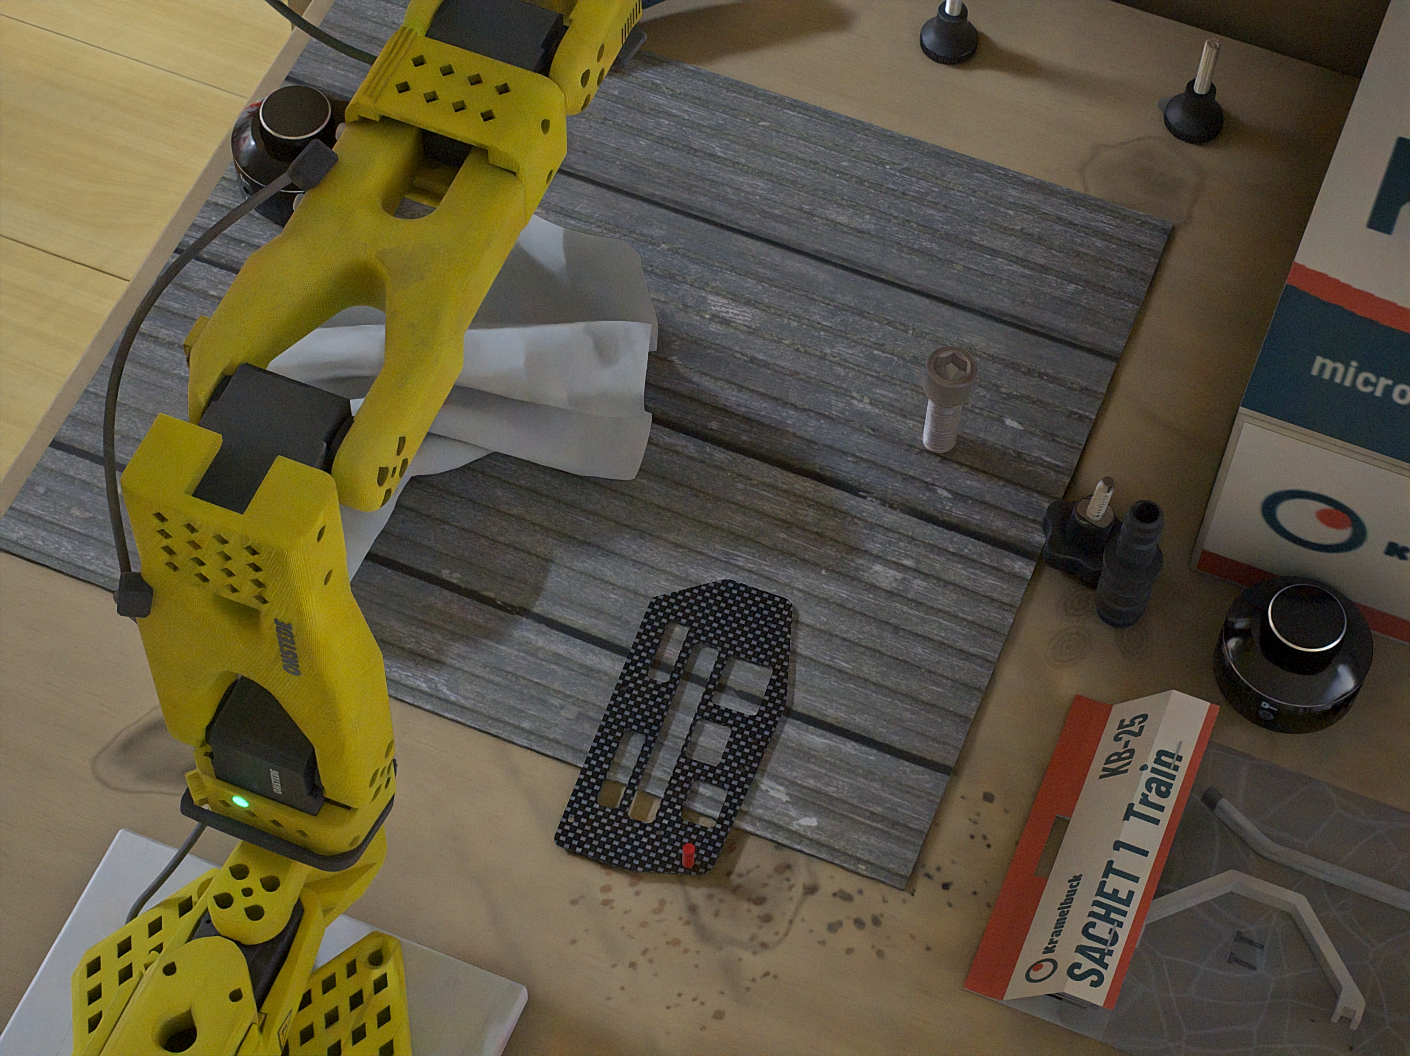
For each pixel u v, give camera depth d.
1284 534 0.952
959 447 1.013
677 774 0.939
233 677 0.801
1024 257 1.059
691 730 0.948
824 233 1.063
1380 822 0.941
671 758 0.944
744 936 0.913
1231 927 0.919
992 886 0.925
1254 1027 0.901
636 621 0.972
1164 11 1.144
